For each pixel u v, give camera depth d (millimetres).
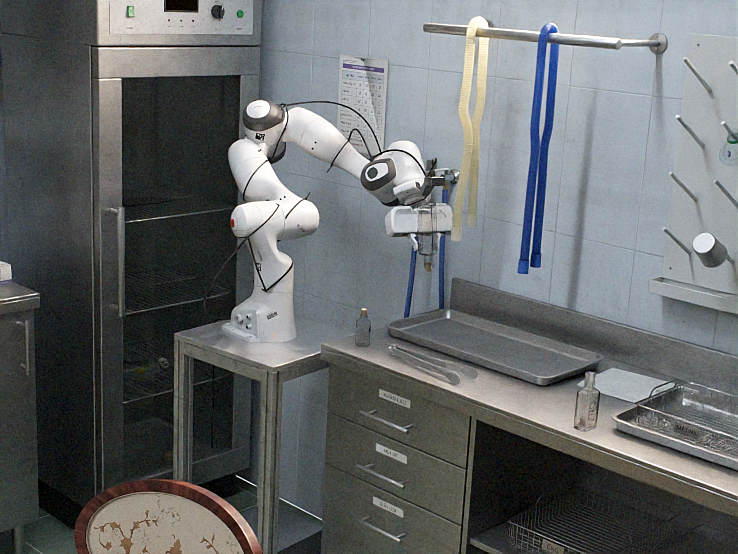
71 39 3353
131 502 1964
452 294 3380
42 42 3468
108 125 3348
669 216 2844
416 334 3131
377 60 3462
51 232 3600
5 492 3446
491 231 3264
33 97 3553
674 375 2895
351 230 3665
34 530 3803
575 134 3016
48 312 3690
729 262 2749
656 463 2362
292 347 3117
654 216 2887
